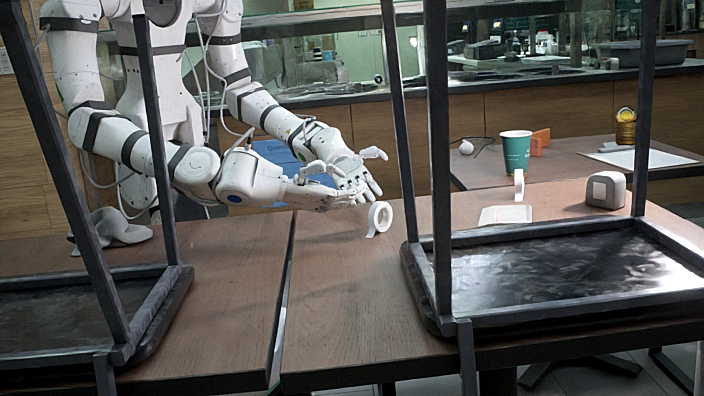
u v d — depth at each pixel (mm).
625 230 1062
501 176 1830
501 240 1065
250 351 831
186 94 1609
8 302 997
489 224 1223
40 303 981
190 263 1115
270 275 1101
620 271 901
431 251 1062
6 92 2917
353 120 3240
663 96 3283
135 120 1506
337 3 10692
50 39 1301
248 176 1179
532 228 1066
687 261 909
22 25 545
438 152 642
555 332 809
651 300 782
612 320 797
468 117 3264
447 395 2035
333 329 887
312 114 3222
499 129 3287
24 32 549
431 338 832
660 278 863
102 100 1362
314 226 1373
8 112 2940
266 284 1061
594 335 796
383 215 1305
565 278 898
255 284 1065
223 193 1171
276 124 1646
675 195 3426
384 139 3272
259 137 3239
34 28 2848
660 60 3352
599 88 3257
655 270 891
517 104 3258
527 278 913
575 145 2177
